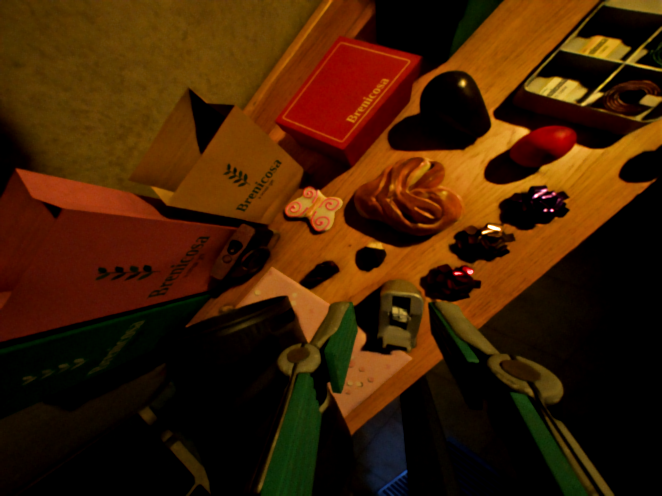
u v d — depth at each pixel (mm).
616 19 237
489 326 1034
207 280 342
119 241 184
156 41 207
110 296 220
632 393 885
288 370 62
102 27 179
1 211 166
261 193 288
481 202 281
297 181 333
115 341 280
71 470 770
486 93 284
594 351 923
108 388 649
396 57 246
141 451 885
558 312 962
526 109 267
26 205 174
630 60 242
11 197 165
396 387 302
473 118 252
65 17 164
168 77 233
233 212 271
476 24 277
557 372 956
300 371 61
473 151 285
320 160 346
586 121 245
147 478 829
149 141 263
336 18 310
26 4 150
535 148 231
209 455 192
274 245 357
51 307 182
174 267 260
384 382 306
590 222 249
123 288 225
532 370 52
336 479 208
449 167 293
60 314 193
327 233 338
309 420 52
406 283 288
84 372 282
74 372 267
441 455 414
